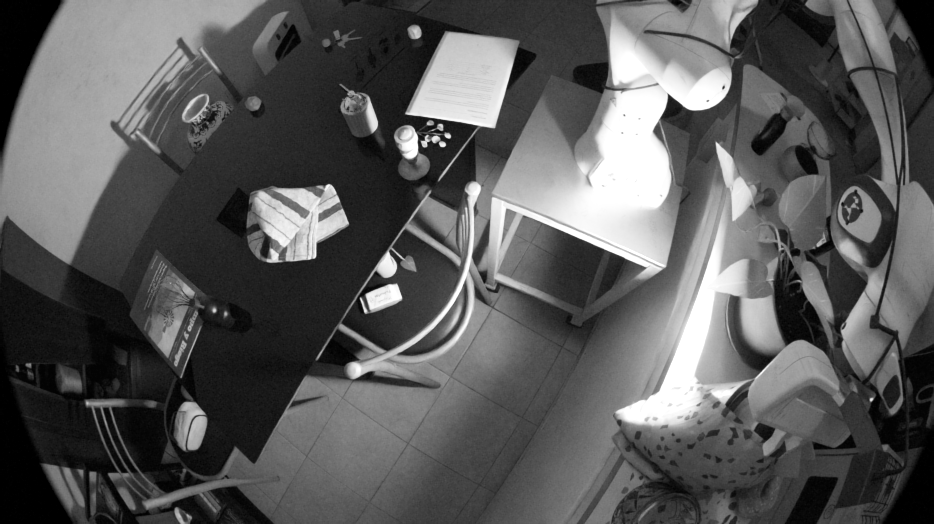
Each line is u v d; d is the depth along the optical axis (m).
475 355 1.367
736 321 0.504
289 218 0.704
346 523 1.123
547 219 0.720
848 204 0.210
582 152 0.718
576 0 2.141
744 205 0.457
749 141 0.650
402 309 0.962
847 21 0.160
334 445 1.239
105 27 0.529
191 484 1.108
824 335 0.382
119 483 0.708
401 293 0.977
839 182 1.672
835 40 2.366
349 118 0.745
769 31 2.266
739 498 0.394
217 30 1.157
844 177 1.692
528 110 1.757
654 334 0.704
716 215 0.611
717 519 0.400
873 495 0.068
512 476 1.116
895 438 0.437
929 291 0.090
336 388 1.319
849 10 0.146
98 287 1.007
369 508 1.153
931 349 0.378
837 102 1.903
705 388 0.422
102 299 0.980
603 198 0.715
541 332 1.394
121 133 0.941
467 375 1.342
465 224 0.714
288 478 1.178
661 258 0.672
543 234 1.530
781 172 0.625
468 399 1.310
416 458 1.231
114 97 0.807
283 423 1.260
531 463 1.010
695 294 0.549
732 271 0.401
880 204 0.161
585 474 0.600
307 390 1.312
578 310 1.217
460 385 1.329
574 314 1.326
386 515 1.145
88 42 0.474
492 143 1.686
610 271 1.474
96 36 0.504
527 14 2.057
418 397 1.312
